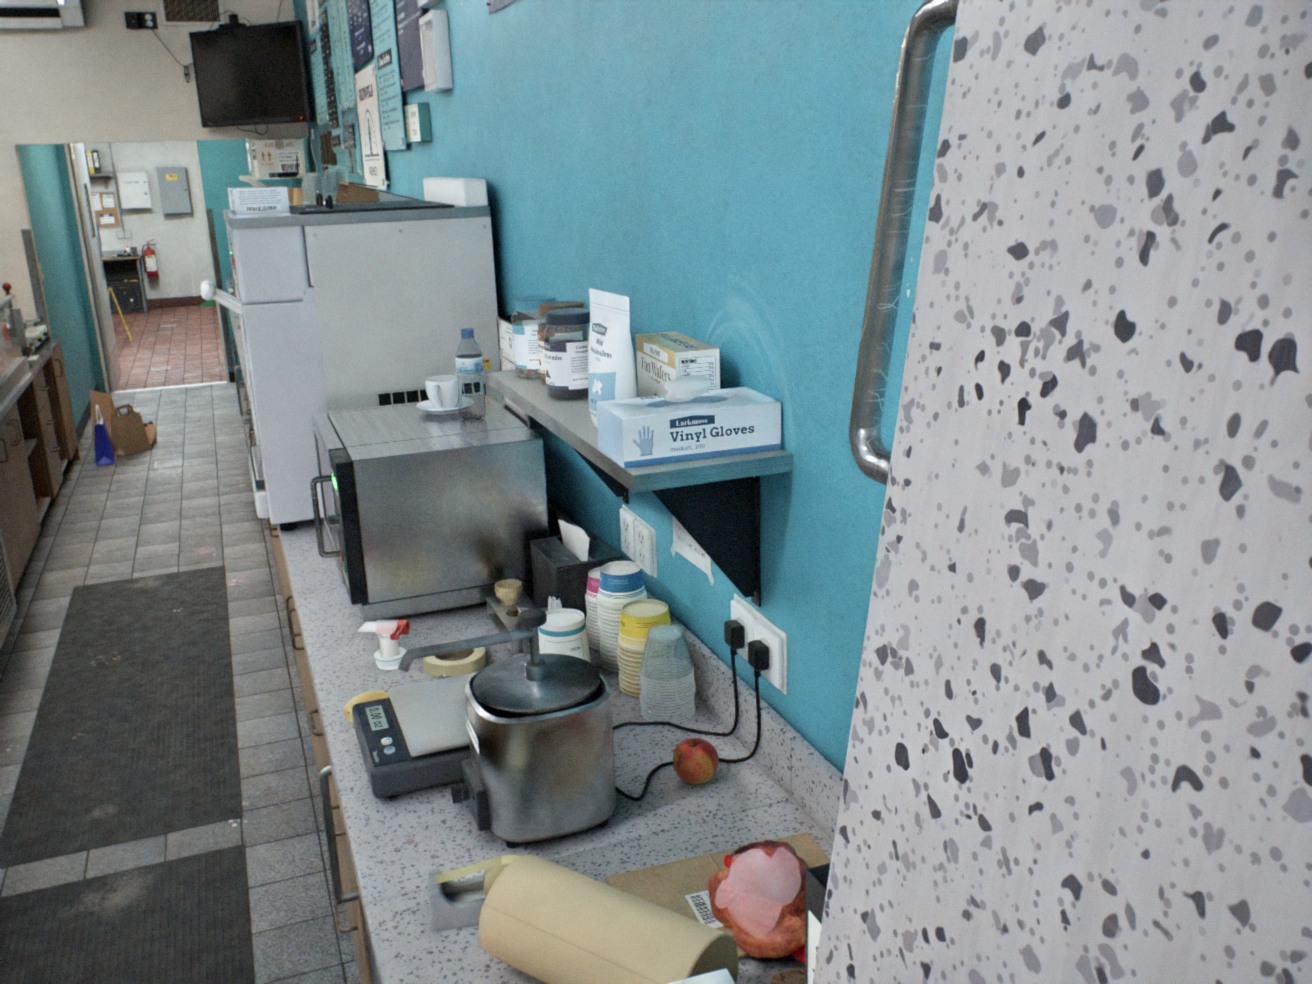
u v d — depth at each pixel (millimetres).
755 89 1585
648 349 1821
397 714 1863
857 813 327
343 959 2787
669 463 1595
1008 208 268
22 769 3718
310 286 2911
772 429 1634
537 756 1578
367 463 2322
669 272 1972
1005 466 268
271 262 2853
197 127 7492
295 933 2886
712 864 1567
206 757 3755
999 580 270
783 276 1580
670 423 1580
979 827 277
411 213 2941
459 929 1458
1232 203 210
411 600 2429
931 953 294
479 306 3065
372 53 4549
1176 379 222
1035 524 259
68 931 2918
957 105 286
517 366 2237
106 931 2913
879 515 1425
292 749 3793
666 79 1873
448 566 2440
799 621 1675
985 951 274
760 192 1612
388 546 2382
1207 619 215
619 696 2070
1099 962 240
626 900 1304
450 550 2433
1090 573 243
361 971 2431
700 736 1919
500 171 2977
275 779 3612
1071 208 248
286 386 2939
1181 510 220
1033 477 259
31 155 7834
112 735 3922
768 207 1595
